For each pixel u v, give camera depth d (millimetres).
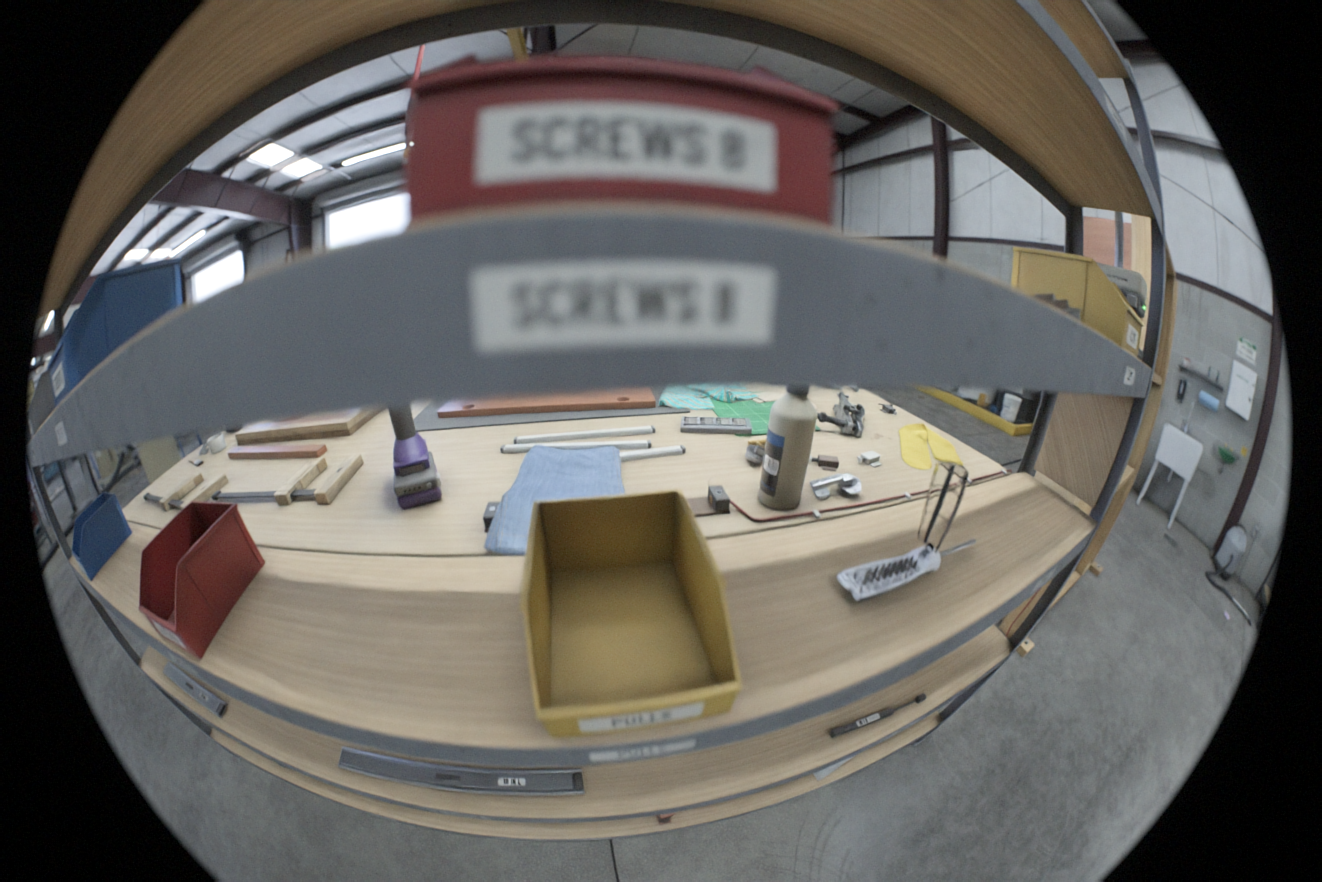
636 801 386
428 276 84
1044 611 455
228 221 4523
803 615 329
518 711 230
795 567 394
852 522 468
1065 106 120
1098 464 380
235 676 151
